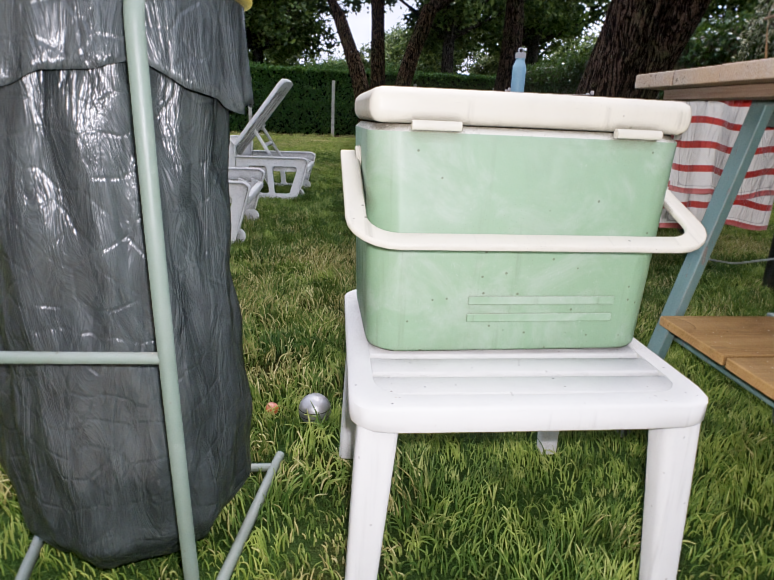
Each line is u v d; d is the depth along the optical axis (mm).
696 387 691
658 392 674
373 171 686
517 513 934
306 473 1020
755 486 1044
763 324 1084
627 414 645
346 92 17803
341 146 11489
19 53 505
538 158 684
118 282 622
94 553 703
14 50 506
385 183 679
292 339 1609
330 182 5378
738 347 963
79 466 662
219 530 911
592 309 763
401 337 743
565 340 774
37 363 579
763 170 1198
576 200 708
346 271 2271
